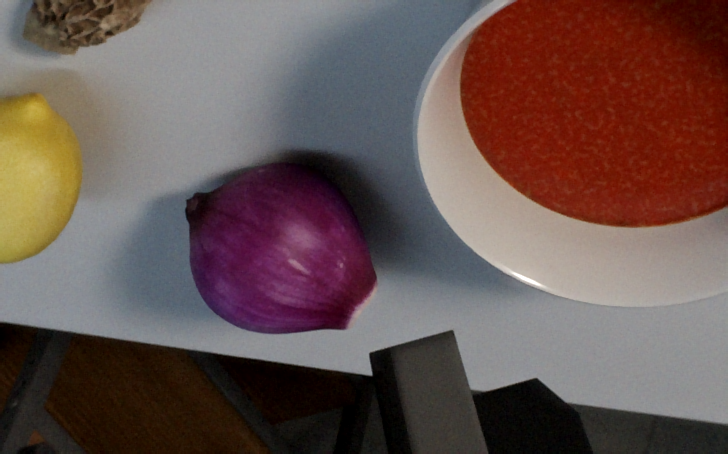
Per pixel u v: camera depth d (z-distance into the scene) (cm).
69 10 52.7
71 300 66.6
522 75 50.6
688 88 49.8
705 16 47.7
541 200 54.3
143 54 56.2
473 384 66.1
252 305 56.2
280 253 55.4
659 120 50.9
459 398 10.1
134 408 147.6
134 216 62.3
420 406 10.2
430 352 10.6
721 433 174.1
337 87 55.8
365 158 58.0
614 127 51.5
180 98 57.4
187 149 59.2
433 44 53.8
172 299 65.5
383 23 53.5
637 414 174.1
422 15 53.0
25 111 55.5
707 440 175.3
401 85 55.3
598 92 50.5
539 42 49.5
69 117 59.0
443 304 62.9
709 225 53.2
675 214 53.7
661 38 48.6
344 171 58.7
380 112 56.3
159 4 54.5
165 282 64.8
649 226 54.2
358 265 57.4
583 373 64.5
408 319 63.9
